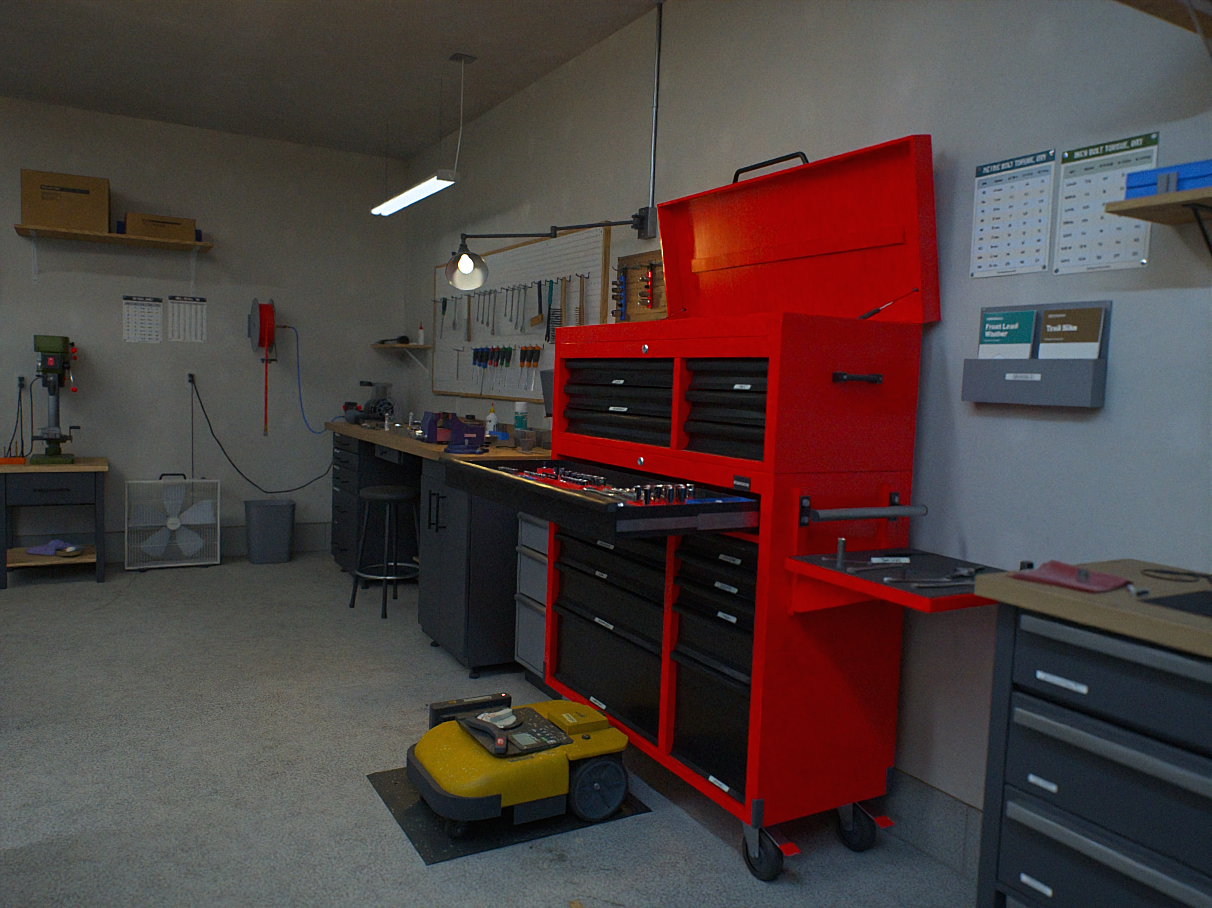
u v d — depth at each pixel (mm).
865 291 2568
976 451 2283
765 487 2156
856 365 2232
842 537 2259
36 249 5245
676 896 2193
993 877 1729
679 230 3284
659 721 2561
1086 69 2027
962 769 2325
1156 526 1900
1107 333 1987
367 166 6135
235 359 5829
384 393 5963
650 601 2616
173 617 4440
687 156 3368
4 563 4844
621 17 3659
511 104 4749
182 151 5576
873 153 2449
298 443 6068
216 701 3351
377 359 6282
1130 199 1725
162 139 5517
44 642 3971
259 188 5812
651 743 2625
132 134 5436
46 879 2163
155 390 5617
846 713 2320
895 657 2392
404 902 2125
